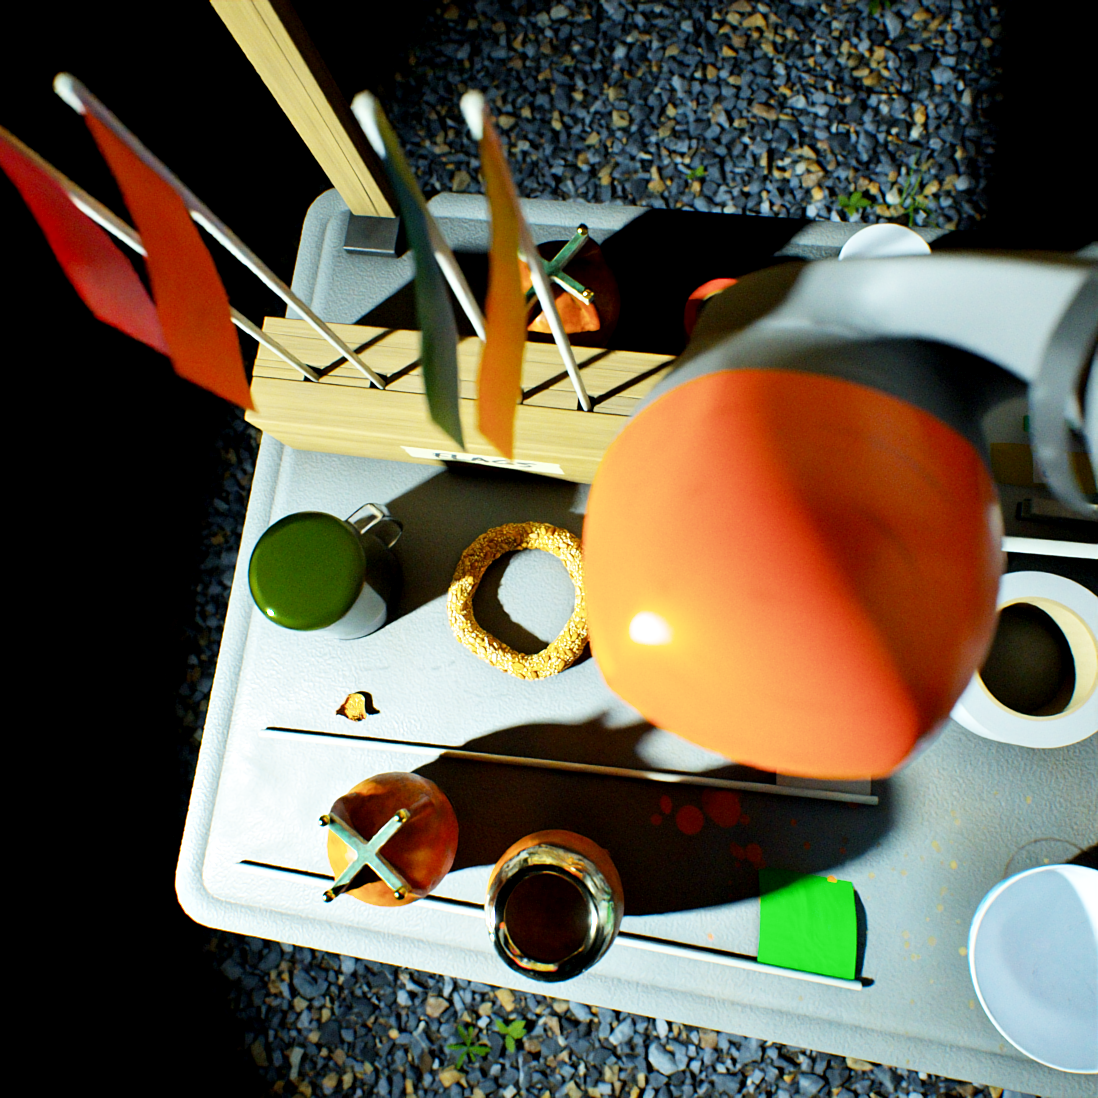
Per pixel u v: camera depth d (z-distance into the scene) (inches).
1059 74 57.97
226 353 12.76
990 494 10.20
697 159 60.20
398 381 25.48
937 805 25.12
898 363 10.51
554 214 29.28
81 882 58.09
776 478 9.29
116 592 60.82
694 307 26.97
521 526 27.23
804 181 59.13
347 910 26.70
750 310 11.27
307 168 63.86
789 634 8.76
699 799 25.94
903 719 9.01
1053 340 8.13
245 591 28.63
